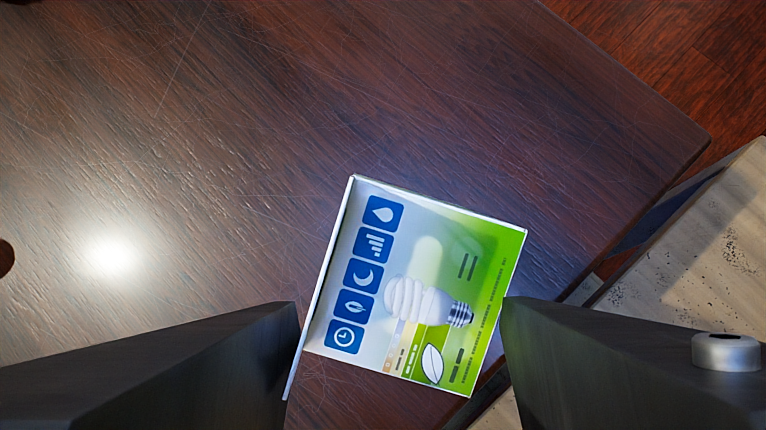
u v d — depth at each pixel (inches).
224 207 11.74
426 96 11.72
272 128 11.99
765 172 13.73
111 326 11.49
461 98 11.62
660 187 10.74
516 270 10.74
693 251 13.54
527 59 11.62
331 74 12.09
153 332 3.26
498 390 14.58
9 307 11.86
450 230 5.09
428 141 11.50
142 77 12.66
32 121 12.78
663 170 10.80
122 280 11.67
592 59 11.45
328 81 12.07
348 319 5.15
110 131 12.46
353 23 12.29
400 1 12.27
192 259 11.58
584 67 11.44
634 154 10.93
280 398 4.32
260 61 12.37
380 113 11.76
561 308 3.94
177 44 12.73
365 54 12.10
